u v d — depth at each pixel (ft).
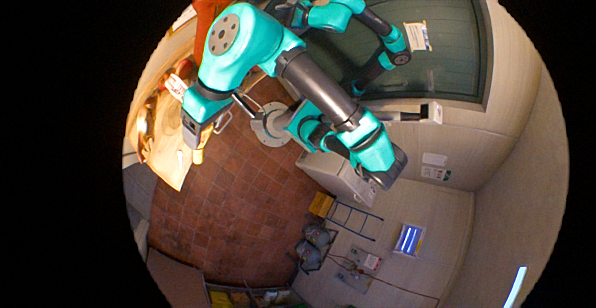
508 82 0.841
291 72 0.491
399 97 3.390
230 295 2.172
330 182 5.306
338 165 4.270
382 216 6.174
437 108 1.368
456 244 3.775
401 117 1.920
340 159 4.382
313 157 5.092
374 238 5.713
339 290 4.697
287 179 5.444
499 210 2.086
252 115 0.532
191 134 0.338
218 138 2.863
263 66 0.453
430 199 5.508
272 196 4.912
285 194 5.445
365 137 0.745
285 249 5.644
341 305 4.129
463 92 2.195
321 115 2.972
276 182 5.005
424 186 5.996
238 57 0.237
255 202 4.282
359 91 2.504
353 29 2.149
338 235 6.546
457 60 1.642
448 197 5.089
